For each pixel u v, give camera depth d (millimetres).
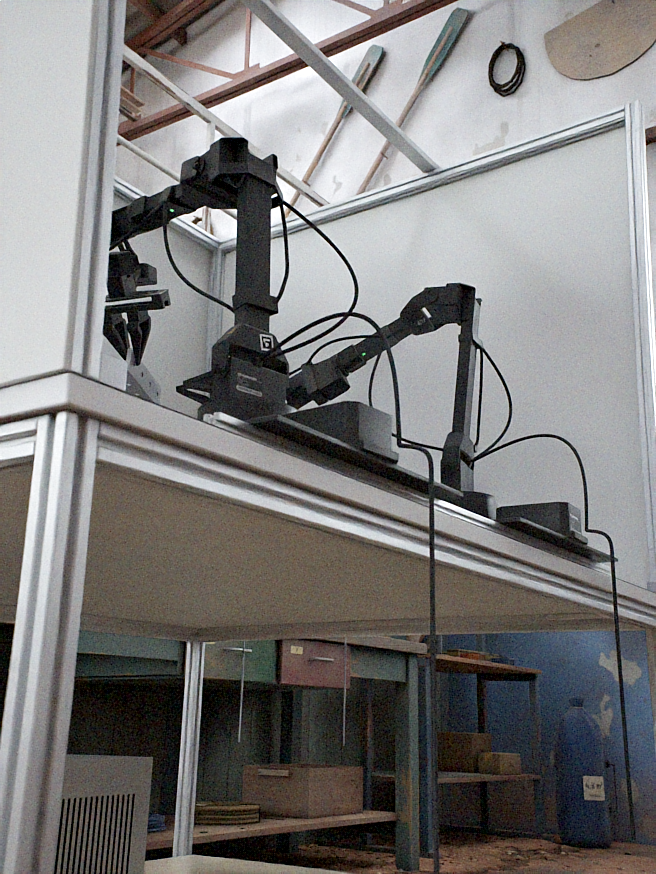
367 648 3916
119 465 800
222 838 3168
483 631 2098
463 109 7184
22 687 723
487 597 1806
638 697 5557
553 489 2129
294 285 2689
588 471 2095
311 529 1043
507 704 5963
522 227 2325
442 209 2467
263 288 1259
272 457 951
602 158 2252
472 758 5119
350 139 7736
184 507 1108
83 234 788
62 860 1368
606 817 5095
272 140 8222
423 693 4410
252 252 1259
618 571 2011
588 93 6636
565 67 6765
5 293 814
